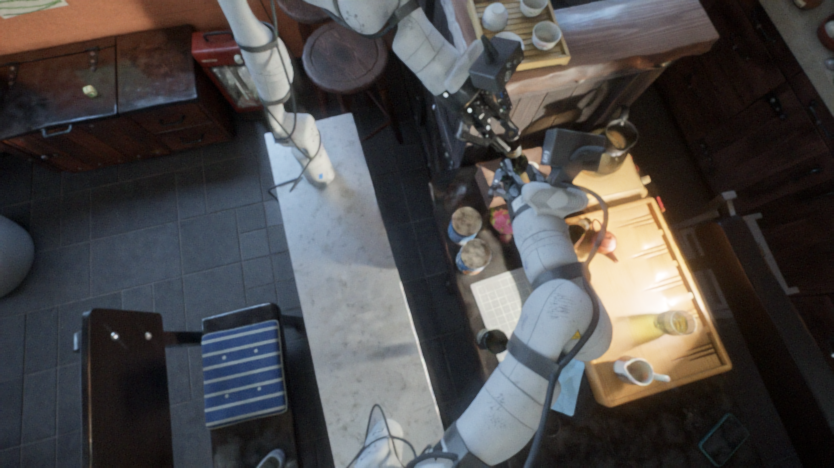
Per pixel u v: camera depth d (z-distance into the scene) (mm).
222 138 1989
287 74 790
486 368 1074
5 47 1673
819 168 1458
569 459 1011
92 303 1825
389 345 1134
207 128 1882
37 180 2002
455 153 1331
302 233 1230
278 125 963
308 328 1144
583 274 437
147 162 2042
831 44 1367
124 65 1687
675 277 1096
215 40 1673
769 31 1522
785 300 991
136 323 1060
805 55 1405
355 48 1475
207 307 1828
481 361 1079
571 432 1030
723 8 1681
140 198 1983
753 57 1605
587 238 1122
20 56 1692
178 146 1961
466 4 907
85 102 1630
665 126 2156
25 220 1939
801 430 995
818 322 1595
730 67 1711
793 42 1433
